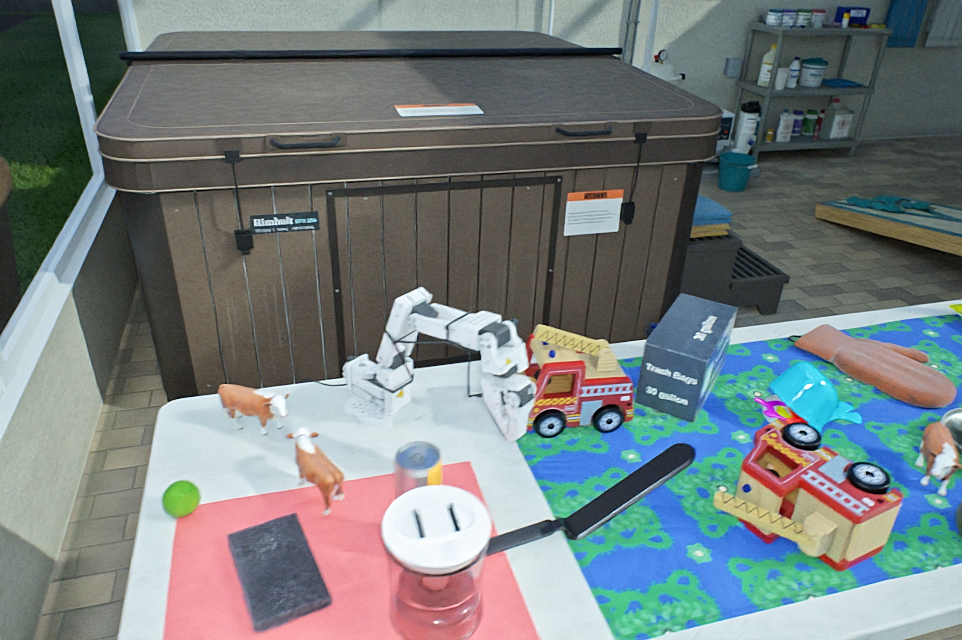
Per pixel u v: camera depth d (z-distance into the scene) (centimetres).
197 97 221.8
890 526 92.0
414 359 246.1
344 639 81.3
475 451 110.8
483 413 119.4
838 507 88.6
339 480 94.9
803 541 90.0
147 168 189.7
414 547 75.1
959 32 542.1
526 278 242.9
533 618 84.7
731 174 446.6
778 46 473.7
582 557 93.0
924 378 128.4
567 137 219.2
